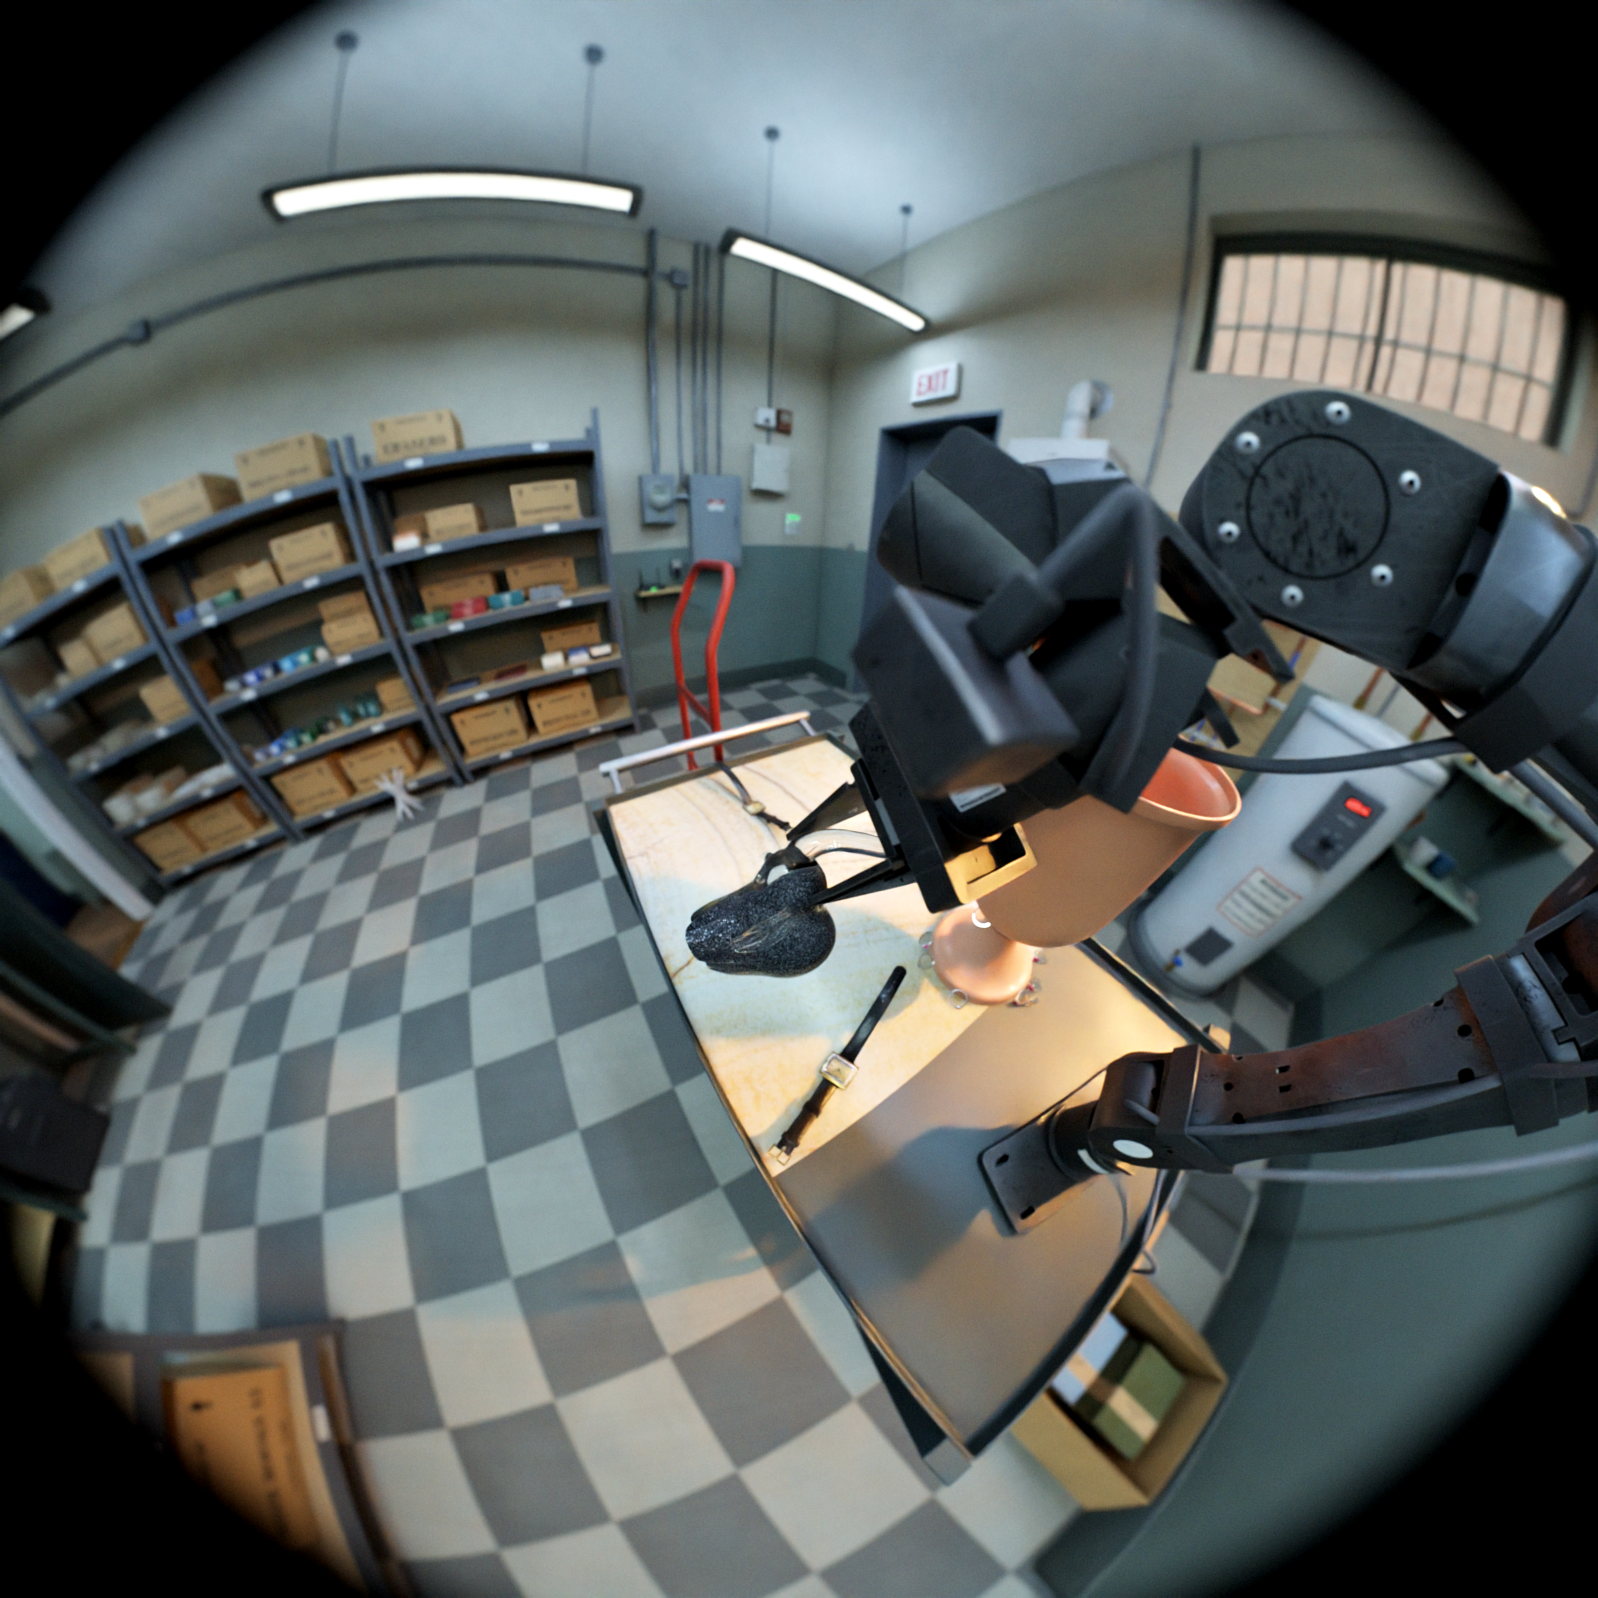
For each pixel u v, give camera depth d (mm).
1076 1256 145
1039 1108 249
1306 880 636
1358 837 490
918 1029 321
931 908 142
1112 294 659
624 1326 376
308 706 1358
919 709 71
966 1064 291
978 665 68
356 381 736
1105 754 96
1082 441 944
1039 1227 170
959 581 106
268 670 953
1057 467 72
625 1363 307
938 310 1222
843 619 2952
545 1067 857
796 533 2655
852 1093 273
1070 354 931
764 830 544
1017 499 84
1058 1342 96
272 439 619
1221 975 917
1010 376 1180
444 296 718
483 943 1151
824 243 1106
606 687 2570
